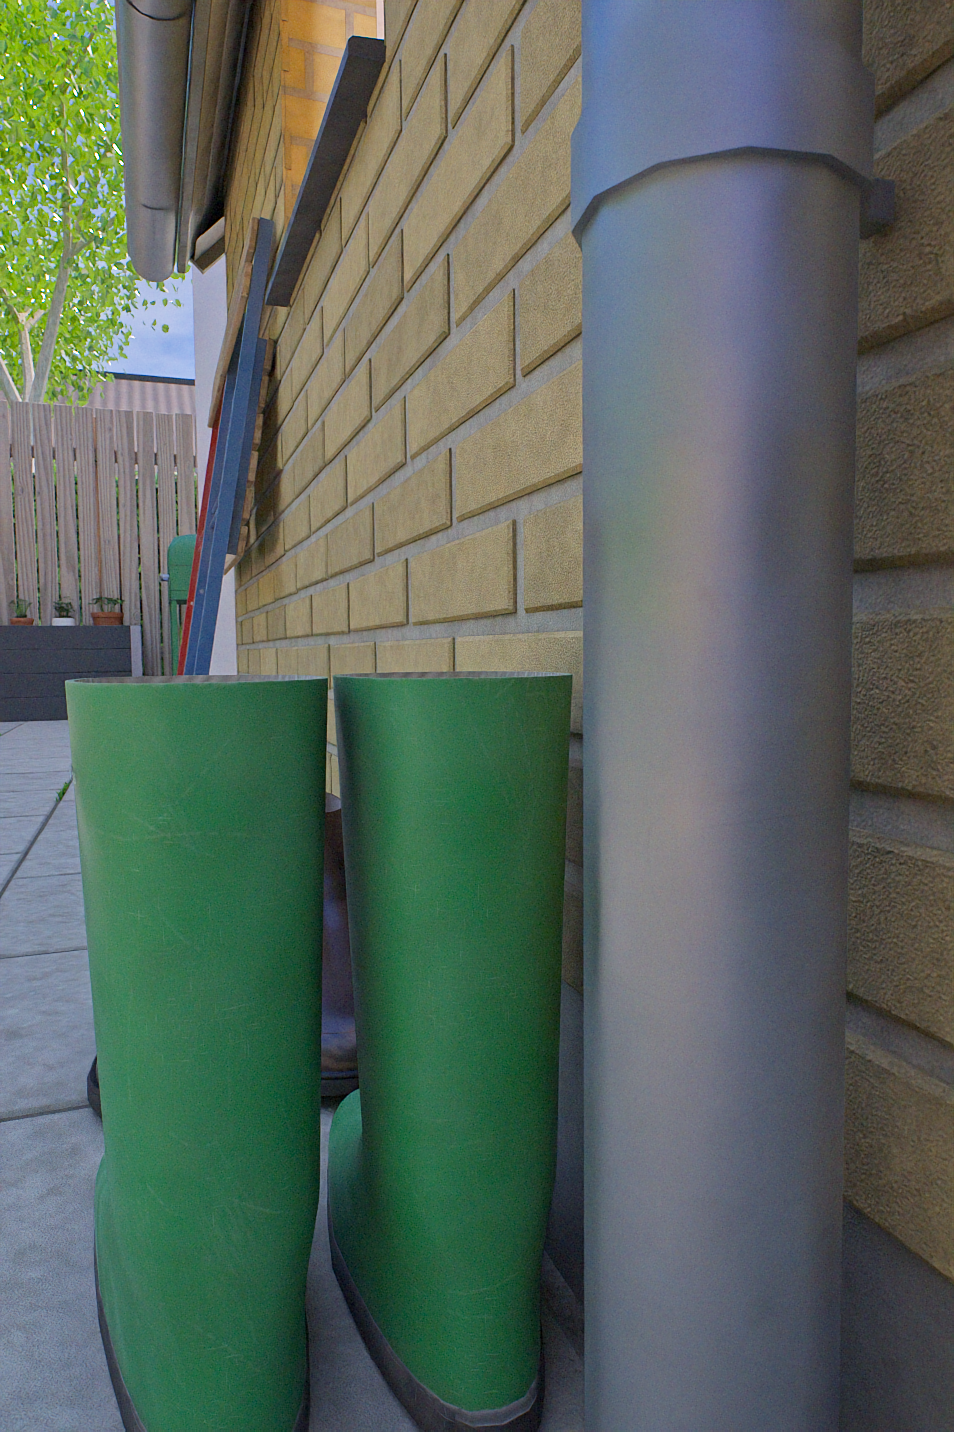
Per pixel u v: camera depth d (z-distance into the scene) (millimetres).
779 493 215
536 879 378
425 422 696
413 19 701
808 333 214
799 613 218
